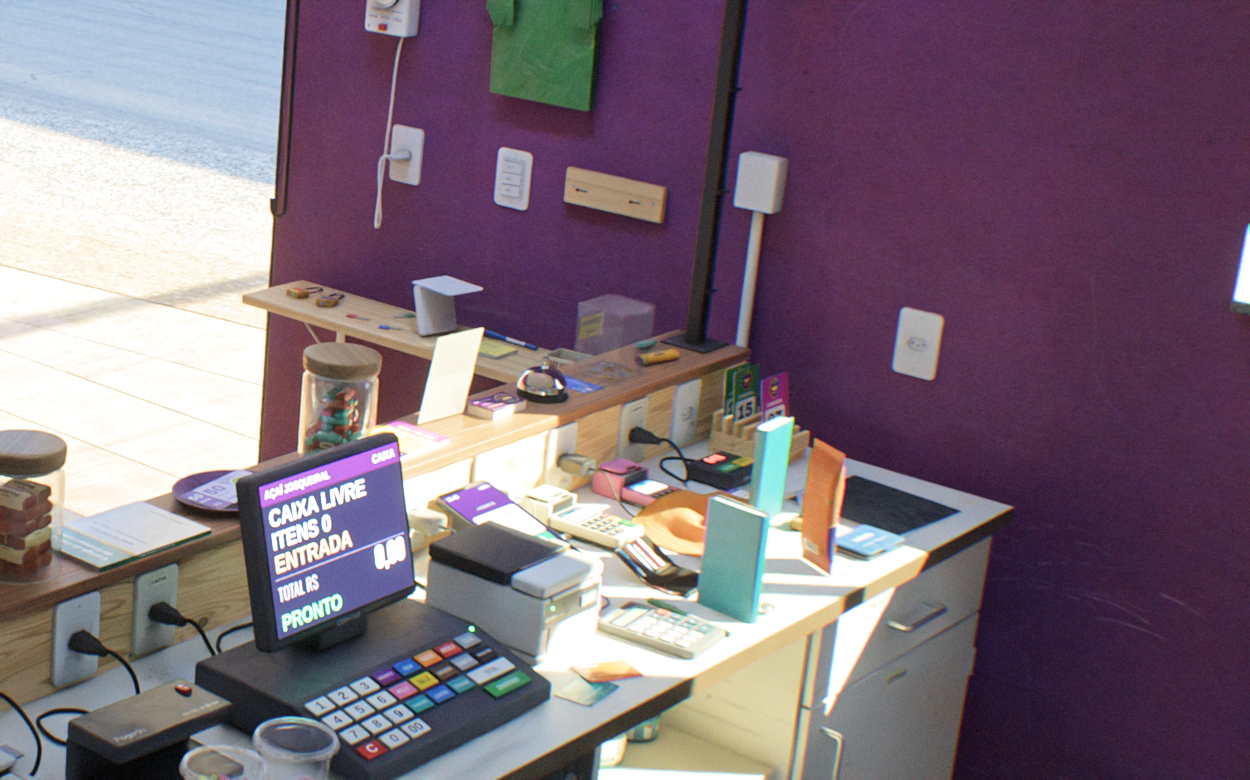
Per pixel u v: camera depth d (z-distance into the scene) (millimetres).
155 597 2931
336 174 4738
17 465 2741
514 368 4295
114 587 2879
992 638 3872
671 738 3459
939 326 3829
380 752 2641
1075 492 3720
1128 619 3695
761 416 3878
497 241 4471
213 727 2769
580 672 2966
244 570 3068
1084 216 3627
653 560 3318
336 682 2749
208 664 2782
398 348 4443
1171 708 3671
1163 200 3533
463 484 3413
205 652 2981
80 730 2565
